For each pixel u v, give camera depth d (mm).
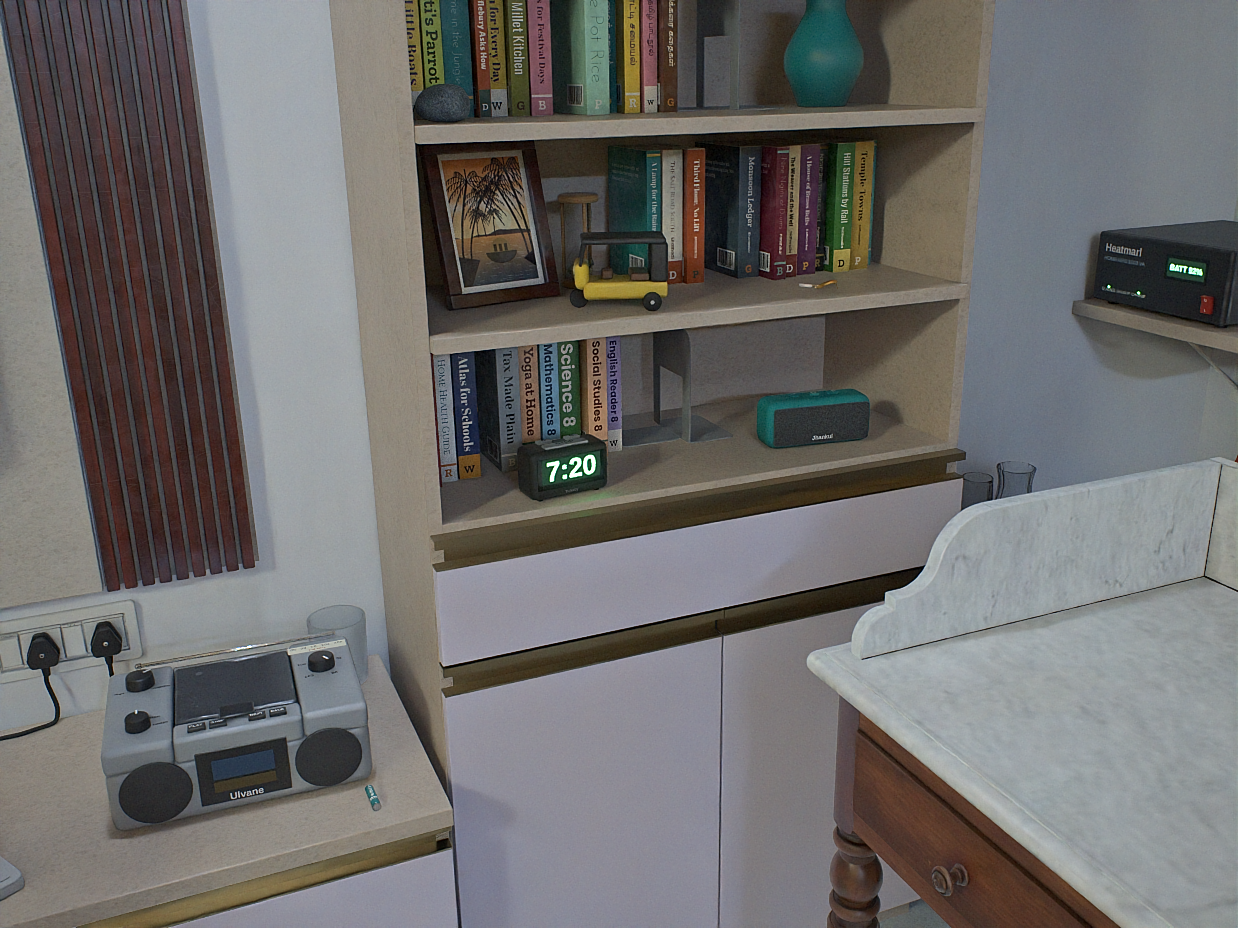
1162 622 1337
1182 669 1234
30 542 1520
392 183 1293
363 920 1410
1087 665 1244
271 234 1549
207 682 1467
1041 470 2237
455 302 1444
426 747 1594
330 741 1408
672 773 1613
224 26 1455
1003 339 2105
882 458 1624
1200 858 944
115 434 1540
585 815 1574
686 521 1515
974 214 1564
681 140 1720
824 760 1721
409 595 1552
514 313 1434
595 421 1599
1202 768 1062
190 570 1632
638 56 1472
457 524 1394
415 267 1283
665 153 1550
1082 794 1026
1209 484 1408
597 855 1602
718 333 1841
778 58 1744
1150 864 937
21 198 1402
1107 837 970
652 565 1499
